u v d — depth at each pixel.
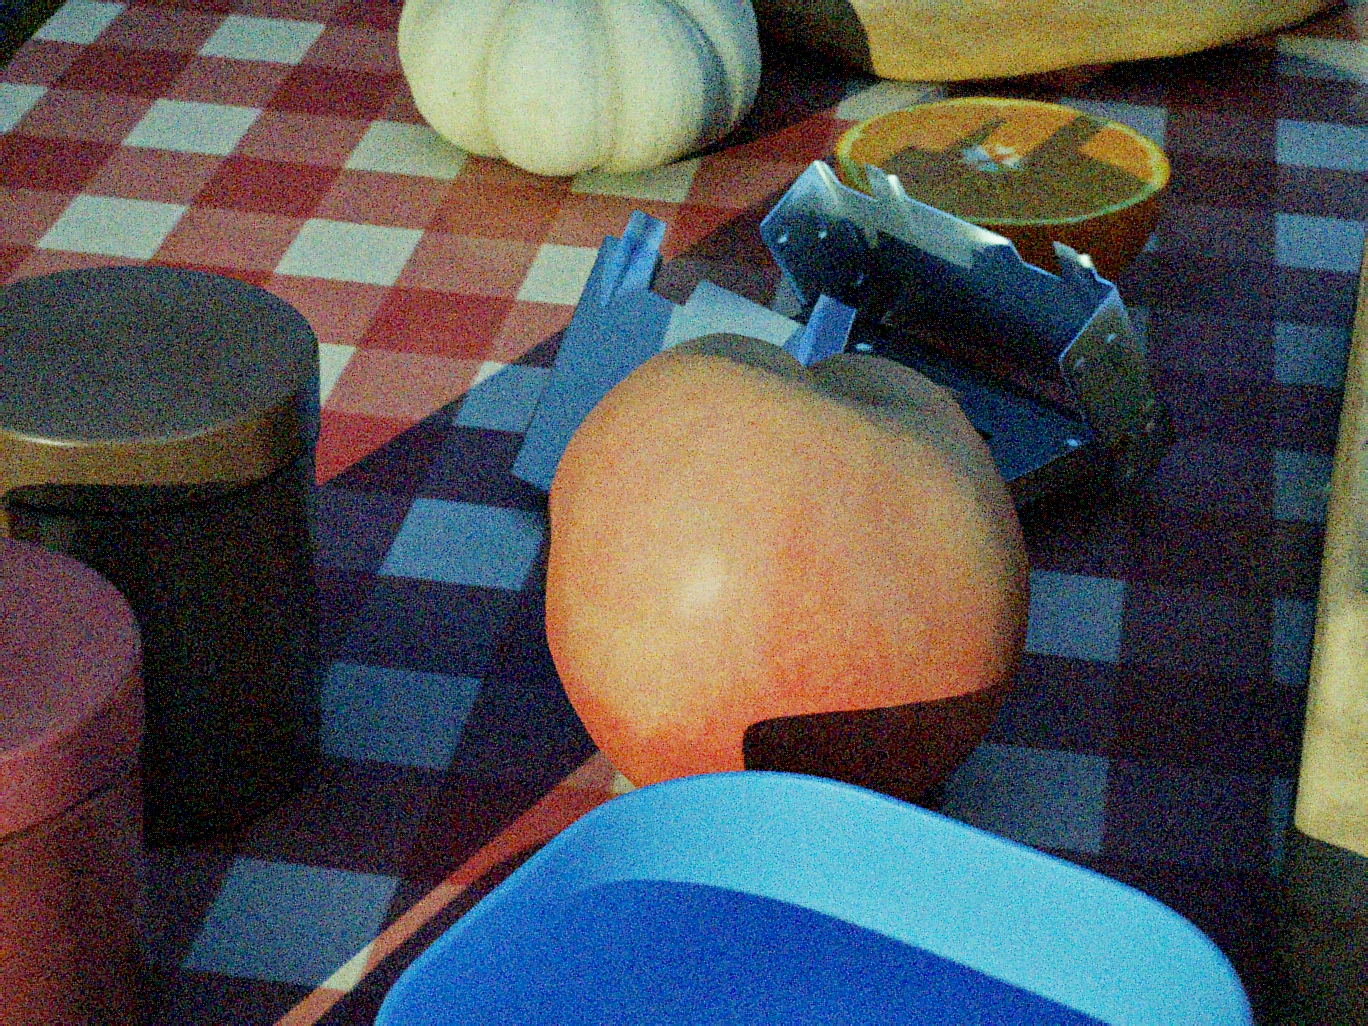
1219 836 0.518
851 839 0.447
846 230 0.645
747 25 0.740
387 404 0.638
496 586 0.578
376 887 0.496
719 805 0.448
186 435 0.468
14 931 0.407
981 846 0.437
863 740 0.481
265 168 0.739
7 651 0.413
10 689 0.405
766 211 0.729
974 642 0.485
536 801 0.519
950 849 0.440
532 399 0.643
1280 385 0.662
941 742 0.490
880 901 0.449
